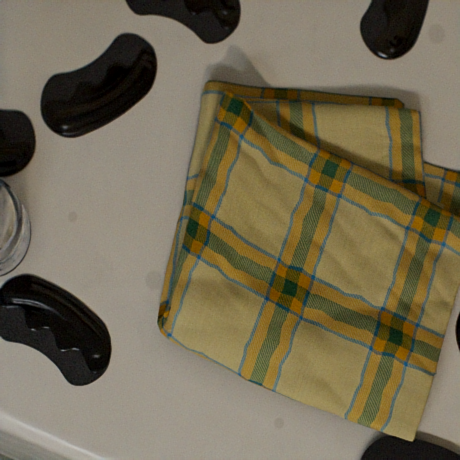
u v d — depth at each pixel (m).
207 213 0.914
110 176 0.949
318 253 0.921
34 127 0.955
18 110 0.957
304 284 0.917
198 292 0.903
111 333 0.931
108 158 0.951
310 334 0.907
